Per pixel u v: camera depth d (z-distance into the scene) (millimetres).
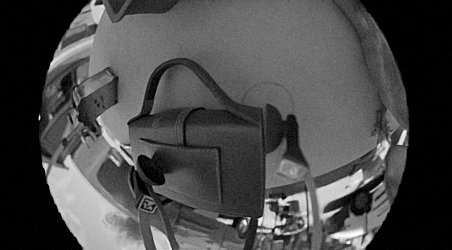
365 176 817
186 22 88
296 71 96
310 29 63
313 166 167
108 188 912
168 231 58
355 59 54
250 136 89
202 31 94
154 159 118
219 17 81
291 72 99
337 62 70
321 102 105
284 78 105
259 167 91
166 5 63
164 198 1610
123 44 109
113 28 86
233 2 67
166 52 114
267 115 75
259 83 116
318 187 1415
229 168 98
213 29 91
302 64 90
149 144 116
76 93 74
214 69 118
